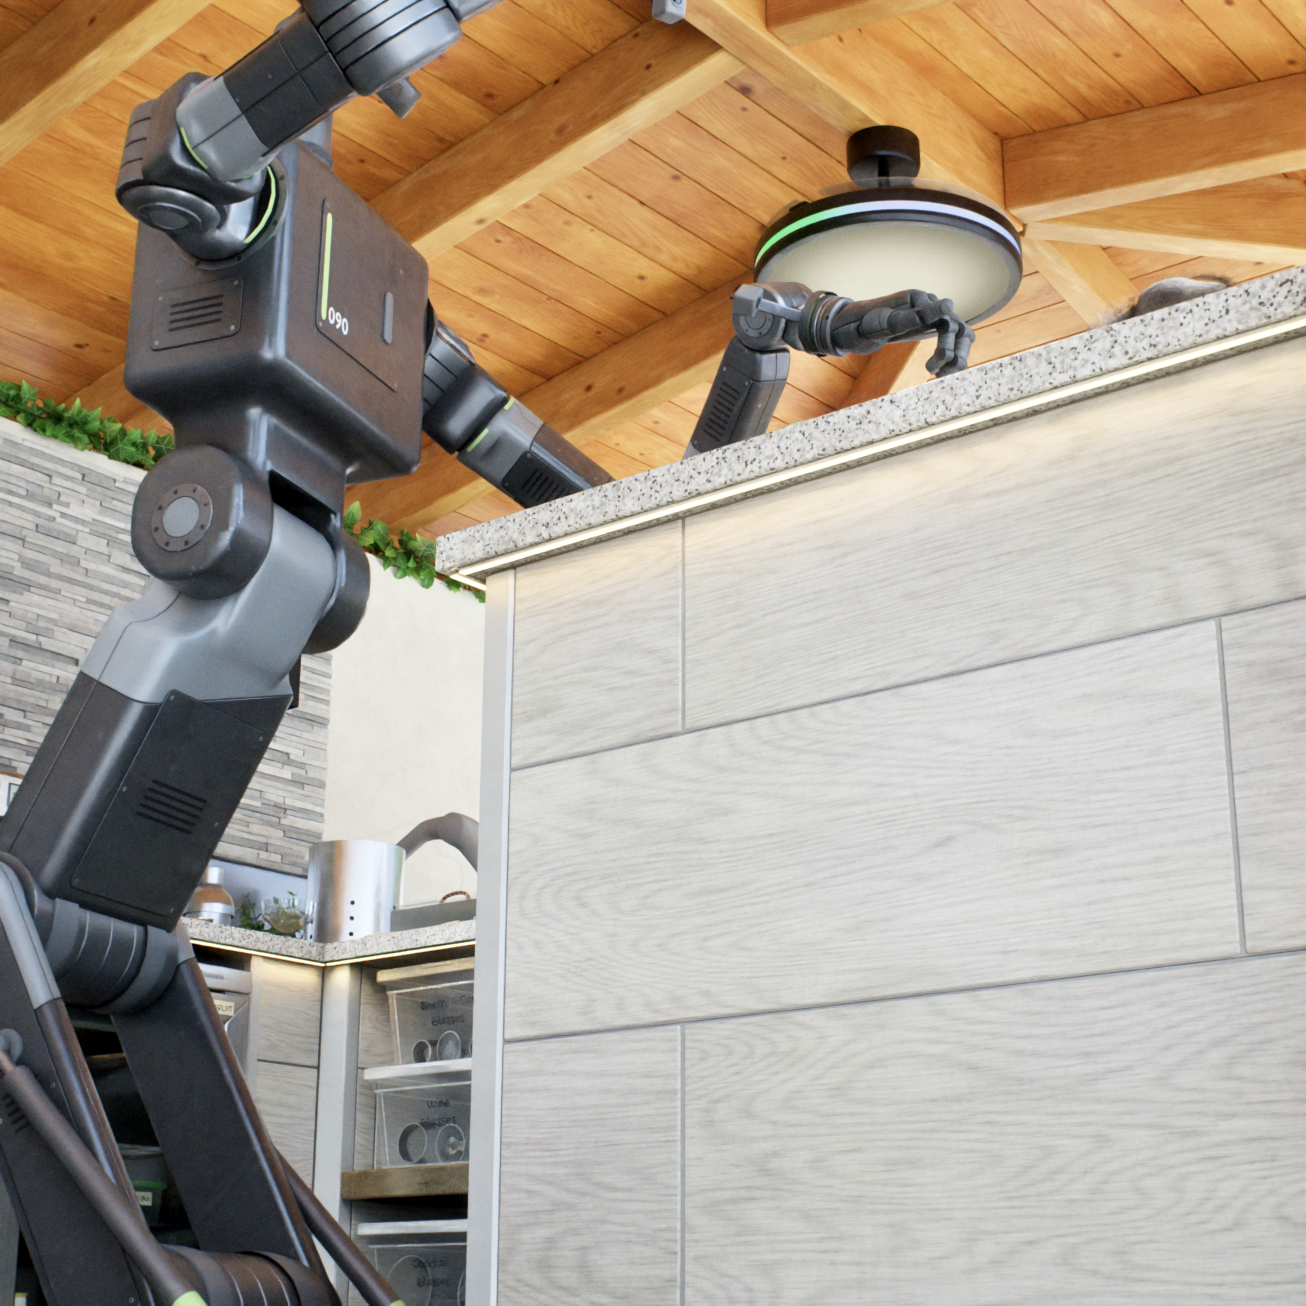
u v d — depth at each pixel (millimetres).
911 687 1454
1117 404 1402
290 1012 3507
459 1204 3618
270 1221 1922
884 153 3982
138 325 1948
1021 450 1443
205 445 1910
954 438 1483
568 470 2259
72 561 4347
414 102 2192
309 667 4794
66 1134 1695
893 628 1476
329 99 1667
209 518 1881
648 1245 1481
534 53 3985
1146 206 4370
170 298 1941
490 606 1737
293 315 1919
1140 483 1377
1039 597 1406
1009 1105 1329
